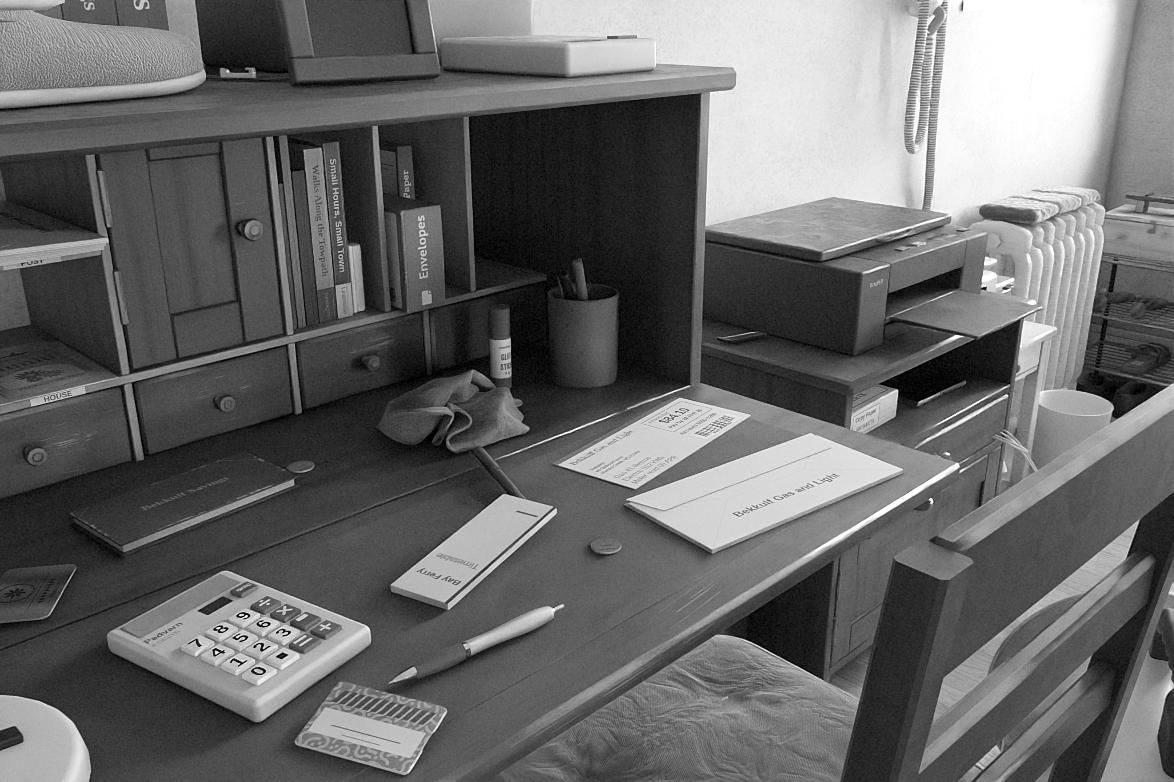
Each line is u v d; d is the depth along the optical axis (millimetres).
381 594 778
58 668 694
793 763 969
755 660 1124
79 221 948
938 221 1894
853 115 2217
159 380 995
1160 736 1141
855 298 1627
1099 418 2453
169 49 786
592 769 977
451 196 1220
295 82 856
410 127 1242
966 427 1907
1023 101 2767
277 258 1055
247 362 1055
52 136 637
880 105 2282
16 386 932
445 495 931
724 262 1790
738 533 857
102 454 973
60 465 948
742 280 1773
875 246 1773
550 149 1257
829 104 2145
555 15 1583
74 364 988
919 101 2393
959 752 624
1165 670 1272
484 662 699
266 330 1064
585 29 1632
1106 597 747
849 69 2165
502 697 665
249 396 1066
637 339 1234
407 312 1155
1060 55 2857
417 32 908
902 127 2368
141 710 653
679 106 1105
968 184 2662
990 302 1777
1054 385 2864
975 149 2642
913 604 502
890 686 525
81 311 1003
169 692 670
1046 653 688
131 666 696
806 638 1750
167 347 995
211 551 839
